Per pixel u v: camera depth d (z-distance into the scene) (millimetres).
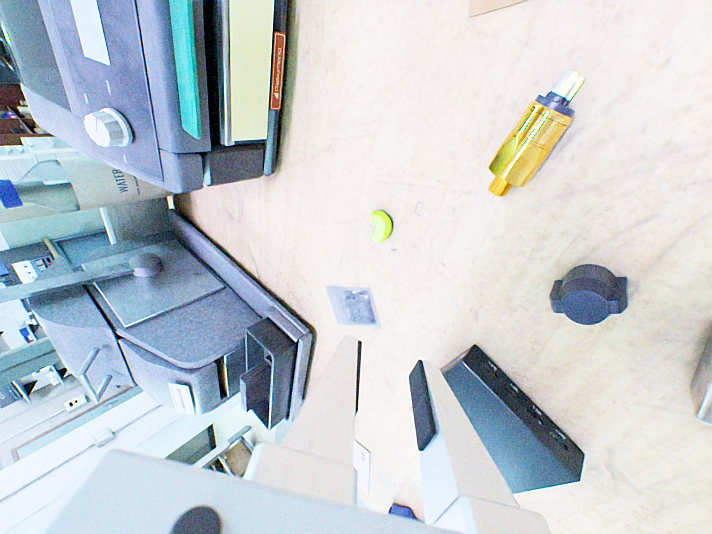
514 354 240
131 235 565
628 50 147
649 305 176
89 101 244
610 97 156
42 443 4057
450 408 104
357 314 339
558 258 197
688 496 197
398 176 251
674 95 143
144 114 234
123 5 195
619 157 162
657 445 198
